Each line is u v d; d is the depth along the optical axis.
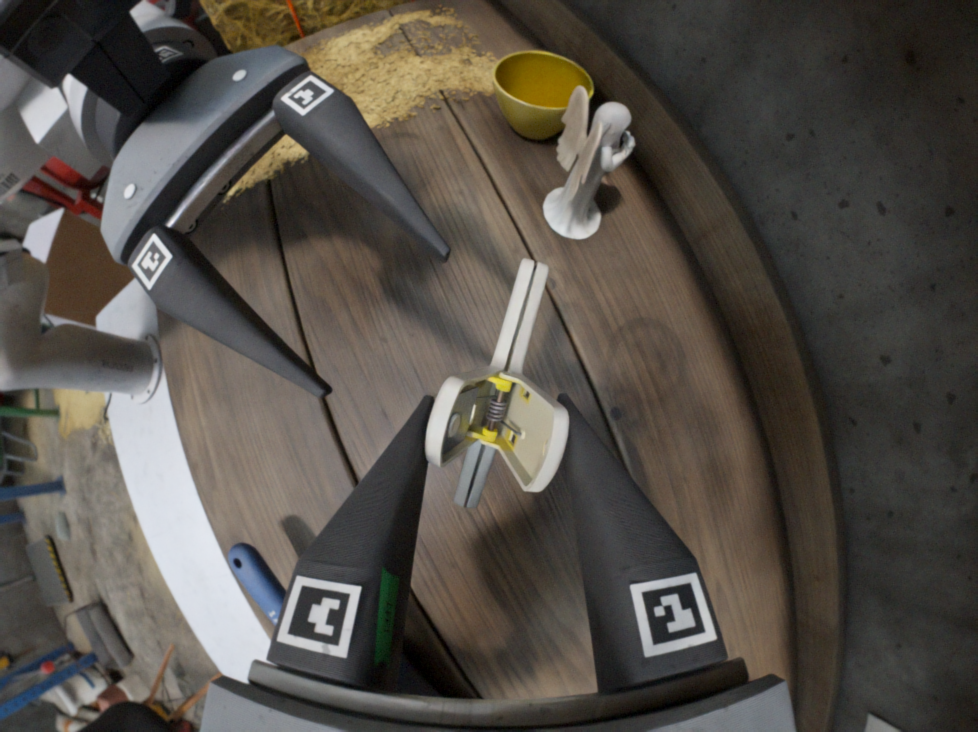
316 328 0.297
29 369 0.171
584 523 0.075
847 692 0.183
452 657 0.276
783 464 0.289
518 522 0.289
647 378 0.308
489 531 0.286
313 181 0.313
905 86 0.064
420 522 0.284
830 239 0.180
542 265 0.132
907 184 0.098
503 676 0.269
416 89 0.332
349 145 0.092
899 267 0.129
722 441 0.306
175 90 0.069
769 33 0.127
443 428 0.093
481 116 0.331
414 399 0.296
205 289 0.084
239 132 0.087
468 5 0.362
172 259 0.079
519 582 0.282
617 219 0.324
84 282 0.519
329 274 0.303
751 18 0.130
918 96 0.060
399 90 0.328
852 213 0.151
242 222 0.304
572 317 0.310
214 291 0.086
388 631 0.053
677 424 0.305
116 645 0.797
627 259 0.320
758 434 0.309
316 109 0.086
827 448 0.229
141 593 0.949
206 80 0.072
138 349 0.377
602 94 0.321
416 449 0.093
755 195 0.234
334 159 0.095
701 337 0.316
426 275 0.308
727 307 0.309
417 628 0.271
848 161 0.134
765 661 0.278
